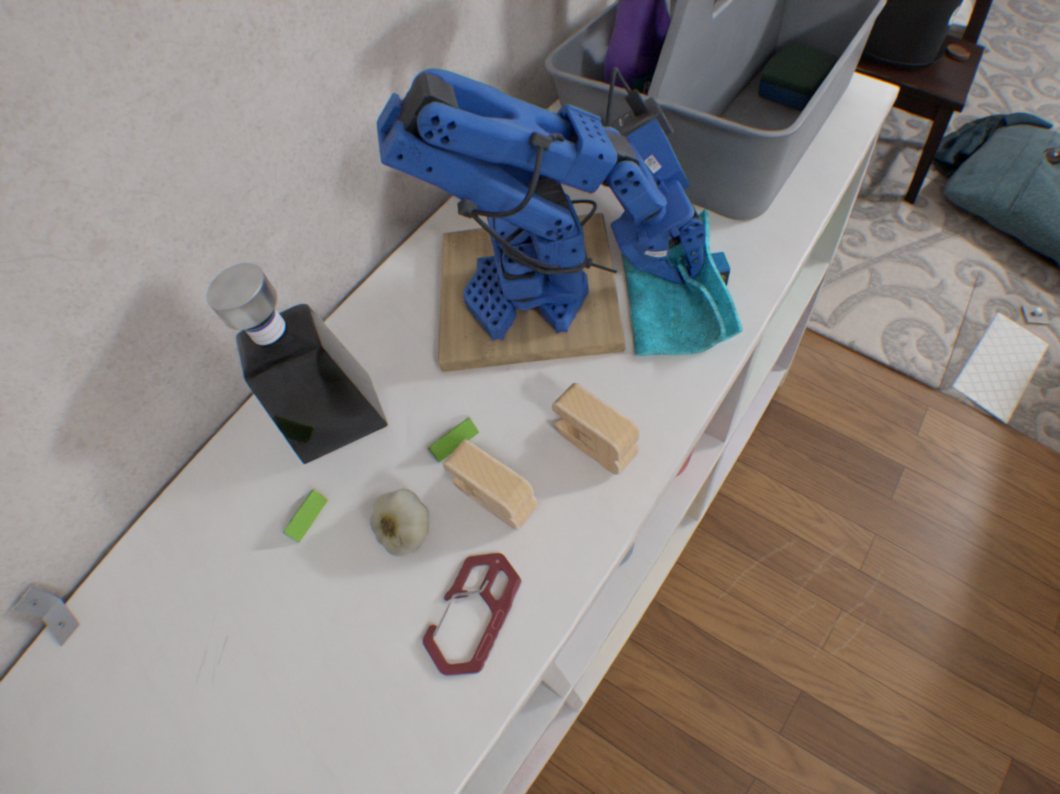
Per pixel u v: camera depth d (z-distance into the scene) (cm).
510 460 48.6
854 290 137.0
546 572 43.6
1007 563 102.1
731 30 58.3
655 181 44.2
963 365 123.4
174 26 35.8
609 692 101.4
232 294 36.8
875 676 96.4
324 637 43.0
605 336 51.7
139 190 39.6
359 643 42.5
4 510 40.6
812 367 129.0
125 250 40.8
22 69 29.6
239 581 45.9
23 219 33.8
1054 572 99.6
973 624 97.8
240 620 44.3
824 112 60.5
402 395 53.0
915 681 94.8
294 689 41.2
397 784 37.3
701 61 55.7
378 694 40.5
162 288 44.8
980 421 117.3
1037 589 98.7
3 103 29.6
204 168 43.0
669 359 51.6
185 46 37.2
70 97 32.7
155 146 39.0
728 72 62.9
